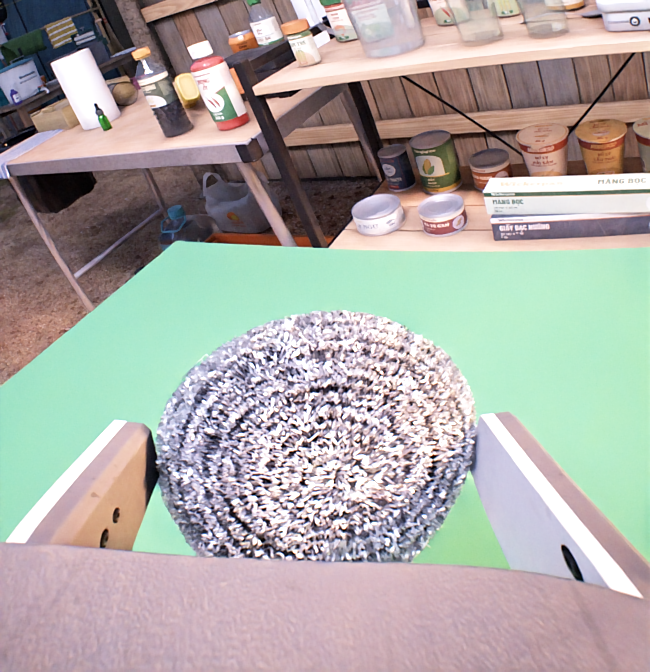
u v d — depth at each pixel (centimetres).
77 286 173.1
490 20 81.5
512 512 8.1
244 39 140.6
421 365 11.2
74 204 325.5
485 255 48.2
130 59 499.2
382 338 12.3
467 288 44.7
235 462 9.7
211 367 12.2
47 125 163.9
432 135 105.1
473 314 41.3
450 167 102.1
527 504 7.5
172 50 244.3
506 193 79.2
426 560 22.5
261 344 12.0
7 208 367.5
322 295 51.3
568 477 7.5
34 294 223.8
